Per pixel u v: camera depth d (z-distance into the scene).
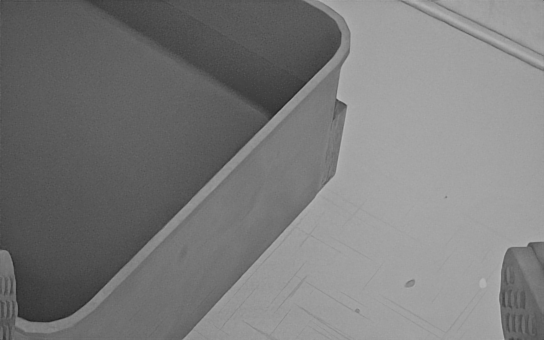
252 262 0.510
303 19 0.486
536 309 0.184
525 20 0.567
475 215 0.528
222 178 0.431
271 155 0.461
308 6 0.480
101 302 0.404
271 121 0.445
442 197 0.534
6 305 0.197
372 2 0.601
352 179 0.541
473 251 0.518
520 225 0.525
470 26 0.584
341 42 0.466
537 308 0.184
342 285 0.510
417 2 0.594
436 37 0.587
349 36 0.468
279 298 0.507
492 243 0.520
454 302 0.504
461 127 0.556
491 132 0.554
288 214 0.514
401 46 0.584
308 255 0.519
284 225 0.518
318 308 0.504
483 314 0.501
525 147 0.549
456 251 0.518
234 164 0.434
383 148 0.550
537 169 0.542
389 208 0.531
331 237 0.524
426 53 0.582
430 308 0.503
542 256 0.197
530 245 0.203
